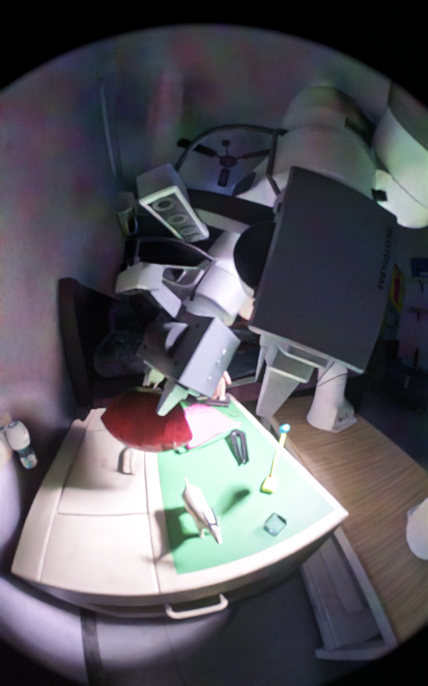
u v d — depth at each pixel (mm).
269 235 87
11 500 217
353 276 56
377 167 52
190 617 253
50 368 563
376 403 1485
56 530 169
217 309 247
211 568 154
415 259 1041
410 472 293
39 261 445
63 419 612
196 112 737
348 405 596
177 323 227
